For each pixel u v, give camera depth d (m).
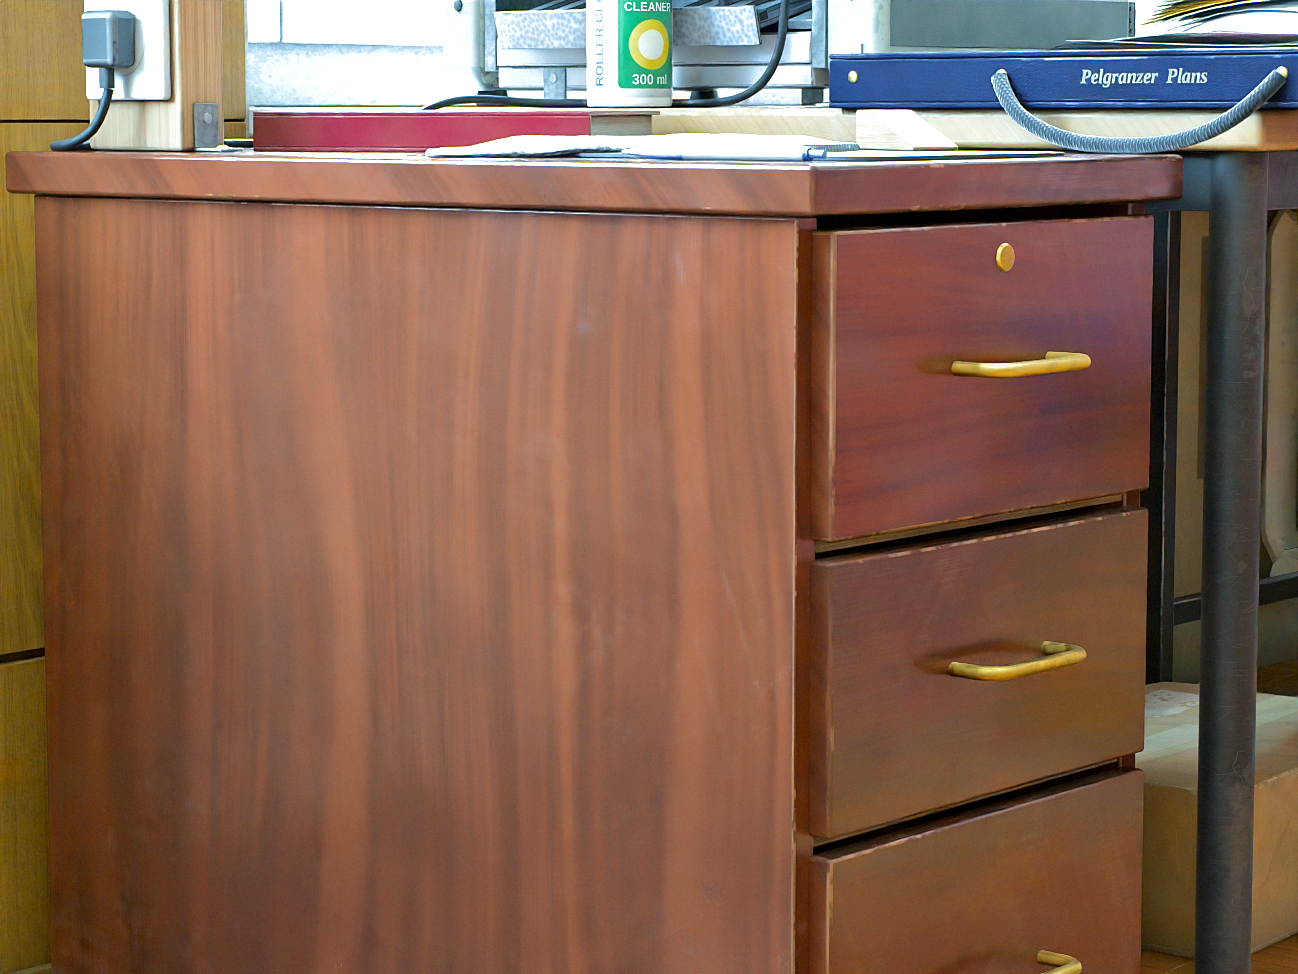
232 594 2.177
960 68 2.212
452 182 1.992
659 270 1.900
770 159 1.878
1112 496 2.107
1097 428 2.054
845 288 1.843
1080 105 2.151
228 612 2.181
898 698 1.913
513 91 2.946
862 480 1.869
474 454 2.015
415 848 2.082
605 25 2.446
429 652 2.057
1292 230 3.983
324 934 2.147
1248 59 2.065
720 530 1.888
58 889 2.331
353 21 2.760
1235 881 2.163
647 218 1.903
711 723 1.906
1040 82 2.170
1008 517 2.018
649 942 1.954
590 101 2.468
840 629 1.864
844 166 1.828
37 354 2.406
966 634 1.961
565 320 1.953
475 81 2.687
